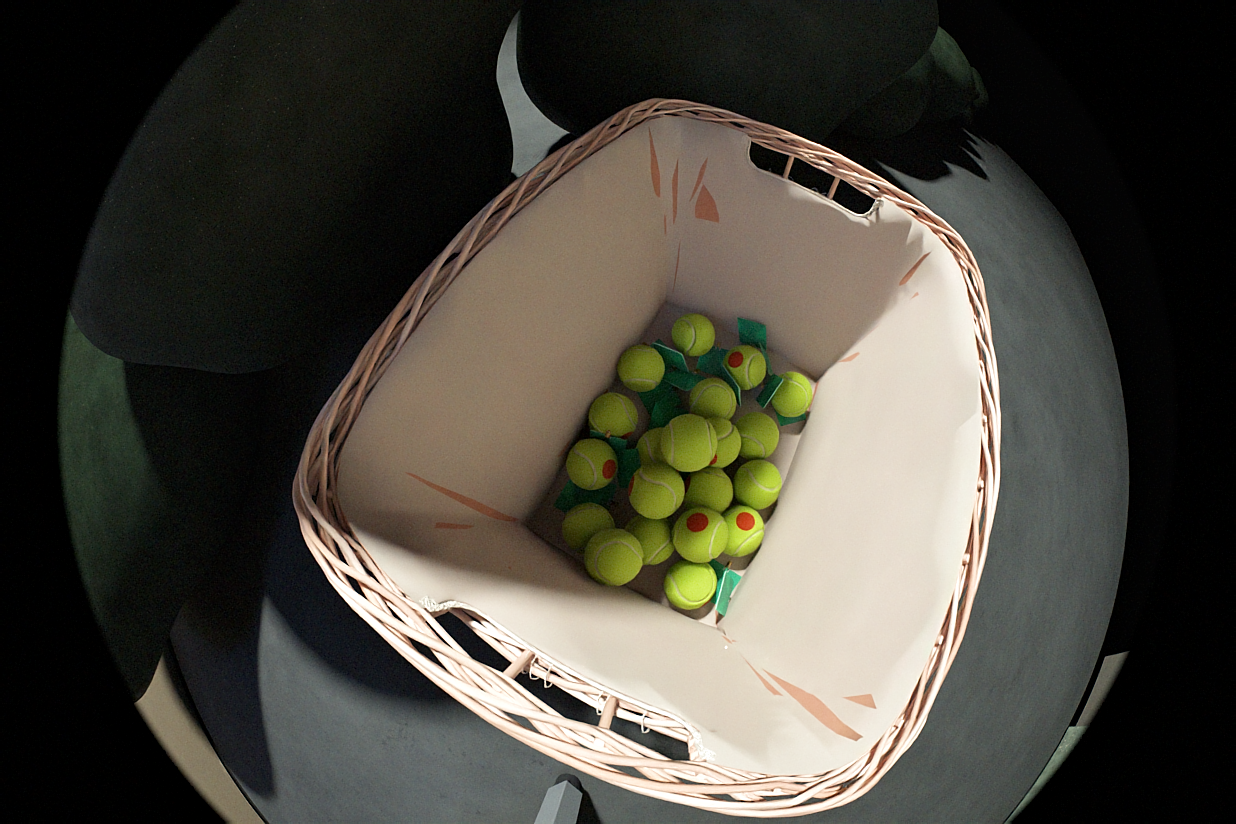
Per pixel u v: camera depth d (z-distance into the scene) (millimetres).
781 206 397
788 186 370
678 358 538
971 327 239
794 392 494
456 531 306
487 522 382
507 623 211
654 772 134
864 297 418
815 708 193
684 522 418
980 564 156
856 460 359
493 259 279
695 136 372
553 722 141
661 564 476
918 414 287
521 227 290
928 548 204
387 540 208
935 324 301
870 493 308
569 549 486
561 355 417
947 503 207
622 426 493
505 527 411
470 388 310
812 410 526
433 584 201
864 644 204
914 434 282
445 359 273
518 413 384
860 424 382
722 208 442
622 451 504
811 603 295
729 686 249
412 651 147
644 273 508
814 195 360
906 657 160
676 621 385
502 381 345
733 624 394
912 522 235
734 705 215
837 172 326
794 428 542
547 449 461
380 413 232
